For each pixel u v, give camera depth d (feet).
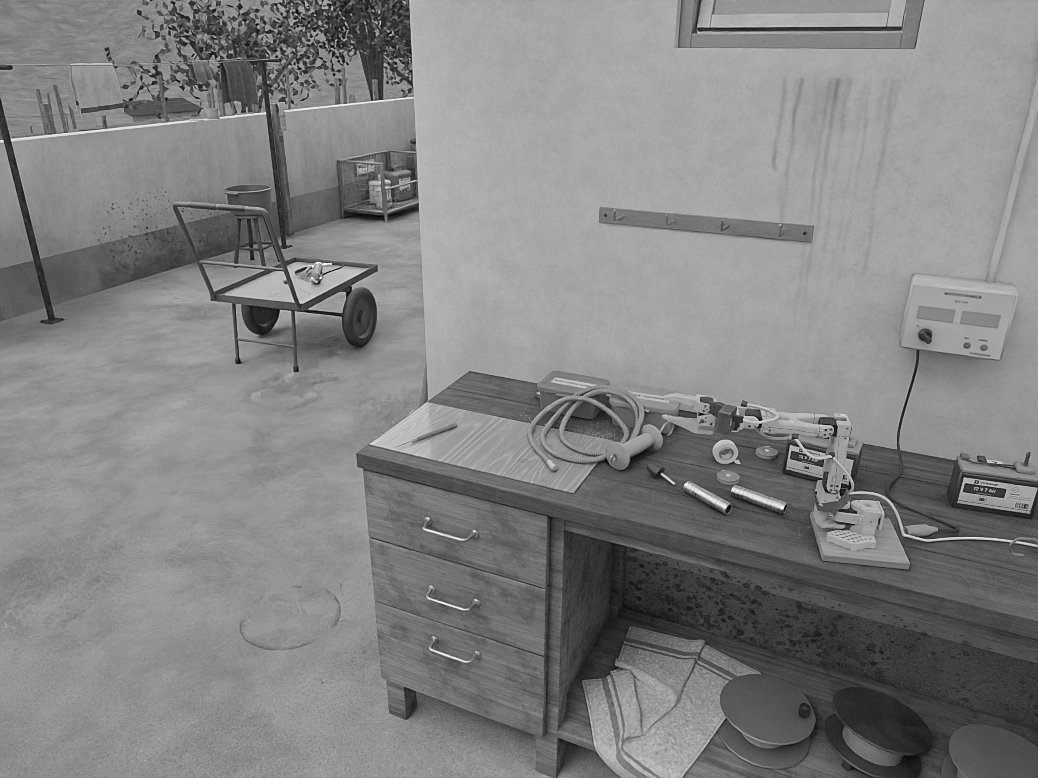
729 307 6.446
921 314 5.574
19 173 17.641
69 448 12.264
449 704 7.534
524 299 7.230
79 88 17.986
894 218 5.692
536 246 6.981
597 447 6.288
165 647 8.235
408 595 6.599
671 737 6.471
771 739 6.129
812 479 5.818
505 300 7.319
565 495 5.635
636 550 7.732
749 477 5.874
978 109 5.240
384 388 14.418
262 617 8.668
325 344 16.514
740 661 7.287
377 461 6.146
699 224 6.285
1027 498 5.308
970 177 5.401
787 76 5.648
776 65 5.652
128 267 20.638
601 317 6.967
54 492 11.065
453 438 6.425
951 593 4.639
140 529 10.229
